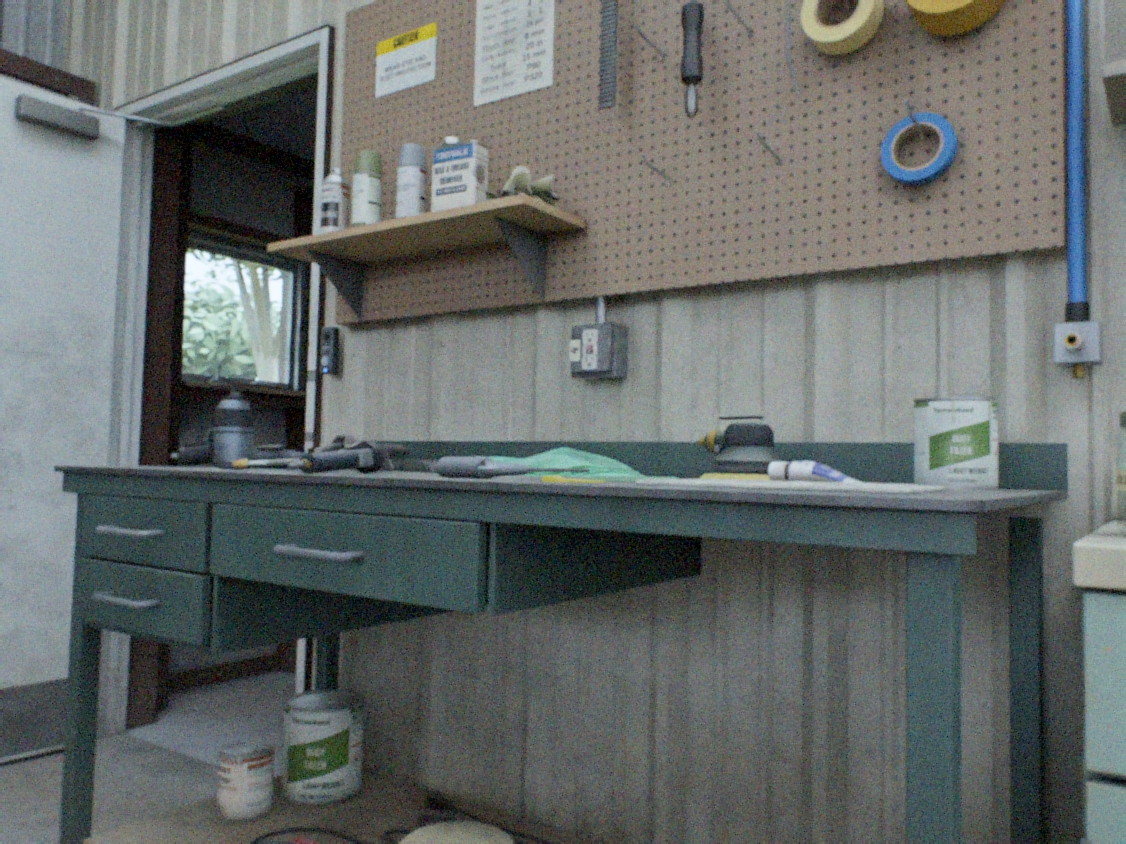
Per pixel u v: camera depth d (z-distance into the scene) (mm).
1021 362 1380
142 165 3034
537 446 1852
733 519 900
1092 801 813
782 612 1599
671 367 1729
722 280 1629
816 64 1551
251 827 1701
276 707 3308
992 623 1402
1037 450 1325
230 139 3502
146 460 3065
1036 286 1386
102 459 2857
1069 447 1357
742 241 1611
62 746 2746
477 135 1992
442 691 2038
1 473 2622
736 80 1636
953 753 792
